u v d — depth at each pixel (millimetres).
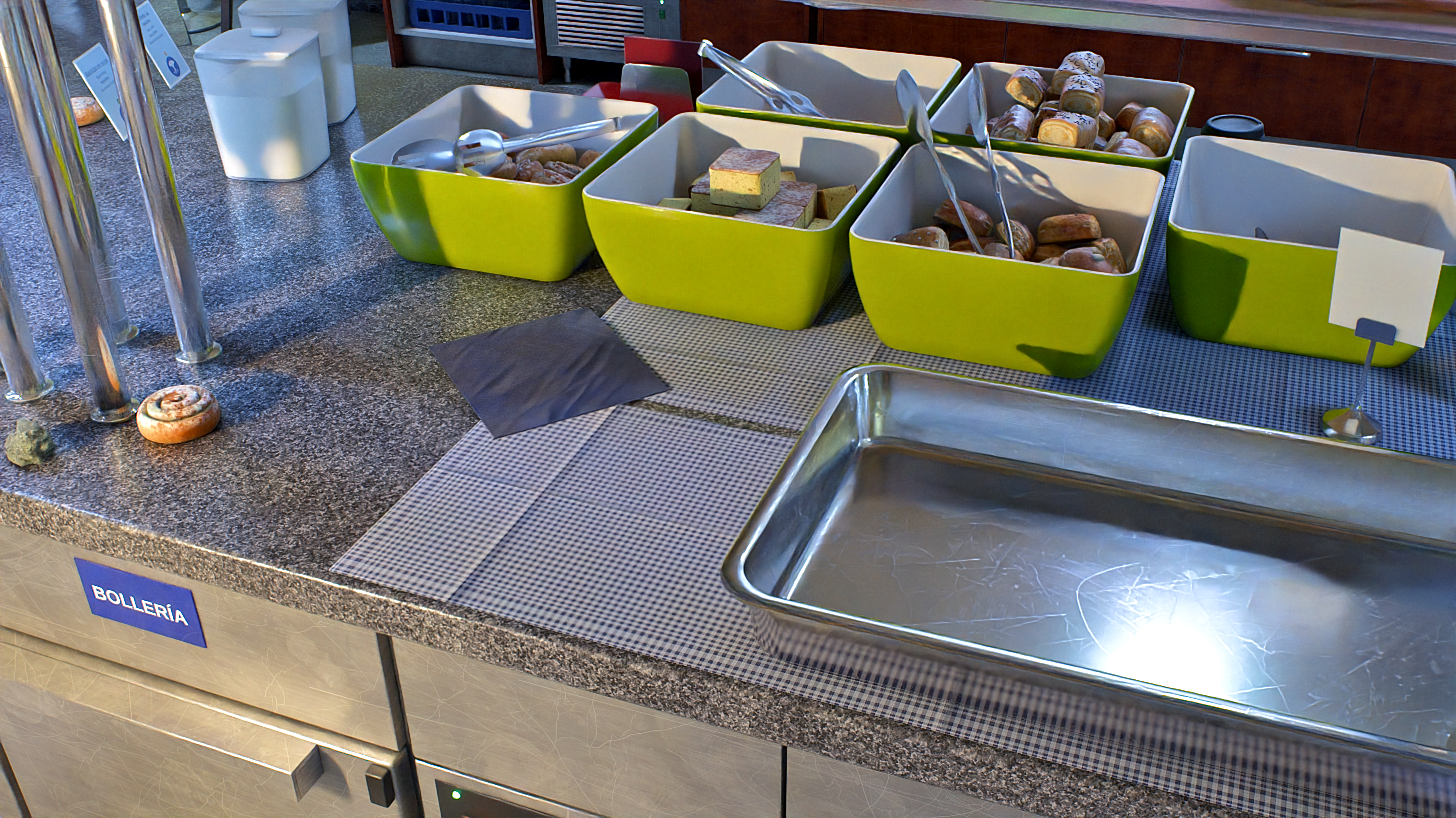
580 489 1085
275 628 1100
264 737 1145
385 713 1101
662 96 1729
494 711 1047
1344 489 1007
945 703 874
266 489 1094
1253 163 1384
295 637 1096
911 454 1115
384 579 991
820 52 1672
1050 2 684
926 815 927
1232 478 1036
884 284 1209
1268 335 1235
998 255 1285
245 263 1454
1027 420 1078
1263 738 787
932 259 1176
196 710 1173
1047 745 841
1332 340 1215
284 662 1119
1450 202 1262
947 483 1080
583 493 1080
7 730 1334
